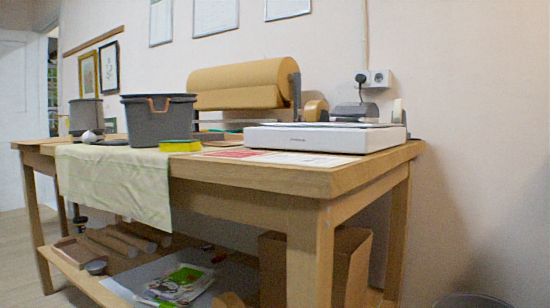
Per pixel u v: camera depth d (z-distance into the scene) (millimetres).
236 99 1279
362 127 631
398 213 1095
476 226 1038
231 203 608
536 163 907
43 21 3001
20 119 3155
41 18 3075
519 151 935
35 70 3280
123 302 1076
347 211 616
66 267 1308
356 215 1291
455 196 1071
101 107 1094
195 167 592
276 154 639
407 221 1095
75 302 1514
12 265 1835
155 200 667
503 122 954
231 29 1527
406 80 1120
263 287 1051
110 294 1122
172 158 627
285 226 546
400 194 1085
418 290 1176
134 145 810
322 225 514
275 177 495
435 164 1099
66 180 904
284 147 707
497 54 935
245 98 1254
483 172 1009
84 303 1517
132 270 1339
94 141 1015
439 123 1075
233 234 1680
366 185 698
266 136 730
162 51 1841
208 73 1358
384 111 1180
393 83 1148
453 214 1080
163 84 1862
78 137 1039
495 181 989
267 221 566
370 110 1047
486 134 990
